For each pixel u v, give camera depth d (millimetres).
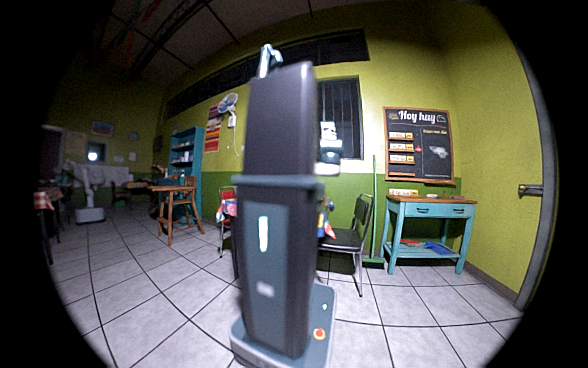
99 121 1738
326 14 1491
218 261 1182
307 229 279
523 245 363
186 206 1829
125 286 551
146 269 793
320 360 290
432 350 321
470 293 546
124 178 2502
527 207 375
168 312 515
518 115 398
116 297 443
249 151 338
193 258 1143
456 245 1012
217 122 2157
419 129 1188
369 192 1413
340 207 1518
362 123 1469
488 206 699
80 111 1306
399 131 1267
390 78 1281
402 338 435
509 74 378
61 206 1116
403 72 1218
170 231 1302
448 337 346
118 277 590
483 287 539
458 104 973
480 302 444
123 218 1682
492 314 331
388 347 409
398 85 1255
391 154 1306
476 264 714
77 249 608
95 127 1683
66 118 1074
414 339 408
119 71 1851
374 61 1328
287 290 287
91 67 919
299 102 289
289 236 283
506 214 527
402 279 915
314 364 277
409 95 1220
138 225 1577
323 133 683
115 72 1770
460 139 1028
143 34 1262
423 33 1052
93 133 1664
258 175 328
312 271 313
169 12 1183
